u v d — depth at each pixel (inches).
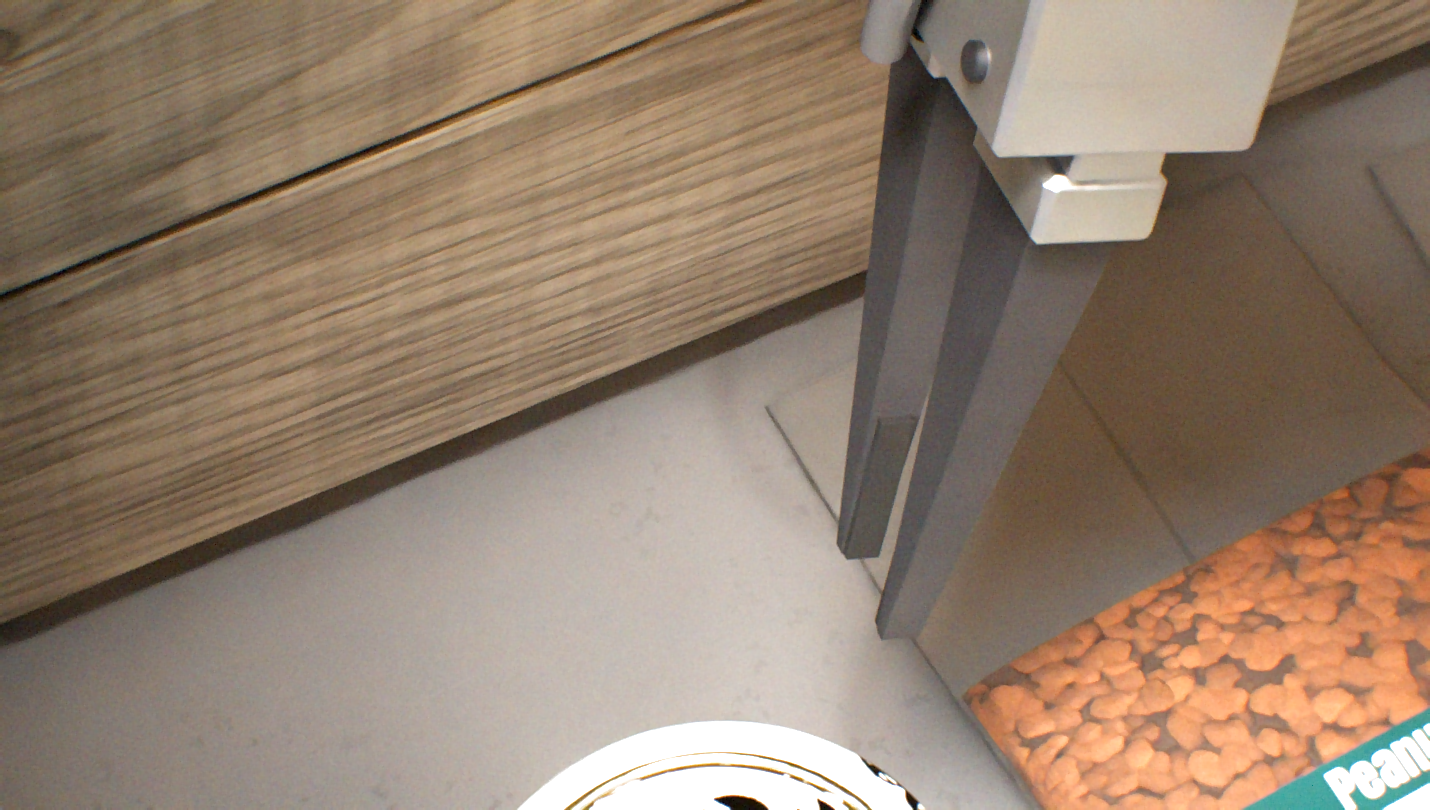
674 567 26.82
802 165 25.46
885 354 18.90
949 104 17.67
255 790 25.97
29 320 22.71
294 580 27.06
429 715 26.23
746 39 23.63
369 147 22.70
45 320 22.79
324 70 21.68
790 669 26.19
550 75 22.89
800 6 23.57
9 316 22.56
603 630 26.54
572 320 25.96
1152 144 15.86
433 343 25.34
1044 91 15.38
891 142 18.39
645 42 23.23
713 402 27.70
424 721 26.20
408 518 27.31
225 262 23.16
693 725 22.51
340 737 26.18
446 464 27.58
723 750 22.34
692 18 23.03
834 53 24.29
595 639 26.50
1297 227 28.21
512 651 26.50
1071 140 15.67
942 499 18.28
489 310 25.28
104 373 23.69
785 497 27.11
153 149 21.59
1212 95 15.75
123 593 27.13
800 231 26.32
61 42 20.23
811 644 26.30
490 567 26.97
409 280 24.42
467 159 23.39
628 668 26.32
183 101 21.29
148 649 26.80
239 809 25.89
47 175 21.32
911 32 16.50
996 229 16.89
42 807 26.04
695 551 26.89
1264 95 15.86
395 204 23.48
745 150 24.91
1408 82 29.02
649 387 27.85
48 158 21.17
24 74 20.34
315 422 25.57
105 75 20.71
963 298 17.48
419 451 26.69
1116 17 15.19
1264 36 15.58
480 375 26.06
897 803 22.01
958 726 25.77
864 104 25.09
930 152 17.88
